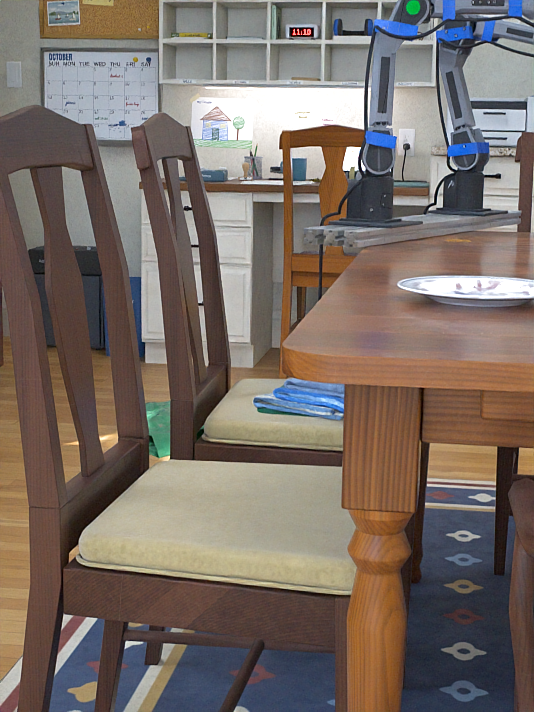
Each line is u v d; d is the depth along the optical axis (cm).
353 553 134.6
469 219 269.3
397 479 130.6
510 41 530.0
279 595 150.0
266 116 550.8
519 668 115.2
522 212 304.9
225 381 255.1
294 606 149.7
